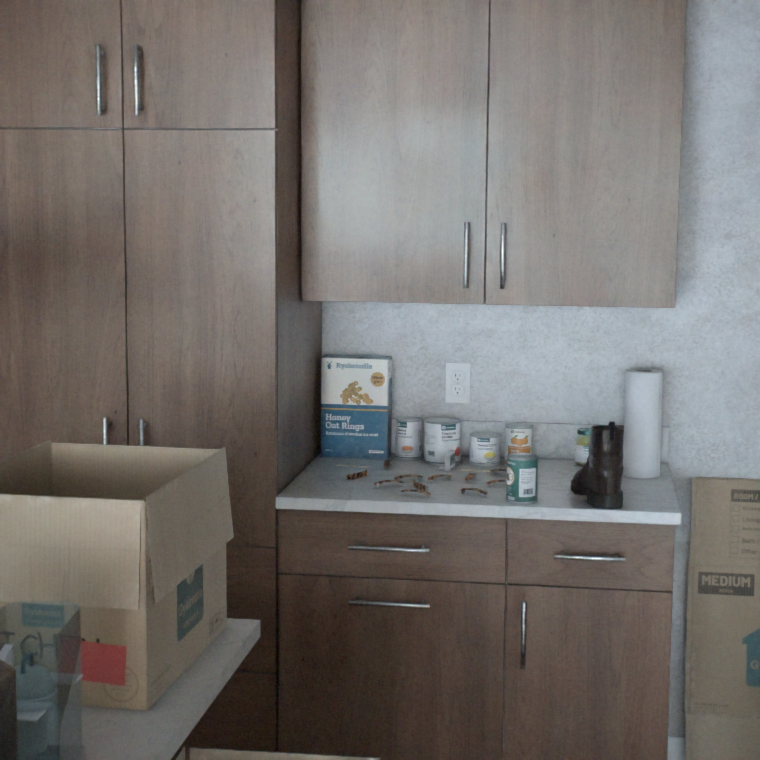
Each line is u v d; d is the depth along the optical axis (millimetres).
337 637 3698
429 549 3595
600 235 3761
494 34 3735
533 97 3741
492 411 4195
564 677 3628
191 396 3672
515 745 3668
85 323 3687
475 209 3798
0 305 3713
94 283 3670
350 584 3676
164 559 2211
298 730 3745
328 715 3728
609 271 3770
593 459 3555
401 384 4223
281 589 3703
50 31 3604
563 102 3732
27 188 3664
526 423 4169
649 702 3605
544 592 3607
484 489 3753
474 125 3771
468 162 3785
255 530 3693
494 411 4194
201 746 3788
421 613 3659
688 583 4108
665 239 3739
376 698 3704
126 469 2584
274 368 3632
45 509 2169
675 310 4085
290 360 3803
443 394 4209
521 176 3771
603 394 4144
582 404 4156
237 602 3724
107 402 3706
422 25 3758
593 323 4122
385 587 3664
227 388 3656
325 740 3738
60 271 3679
